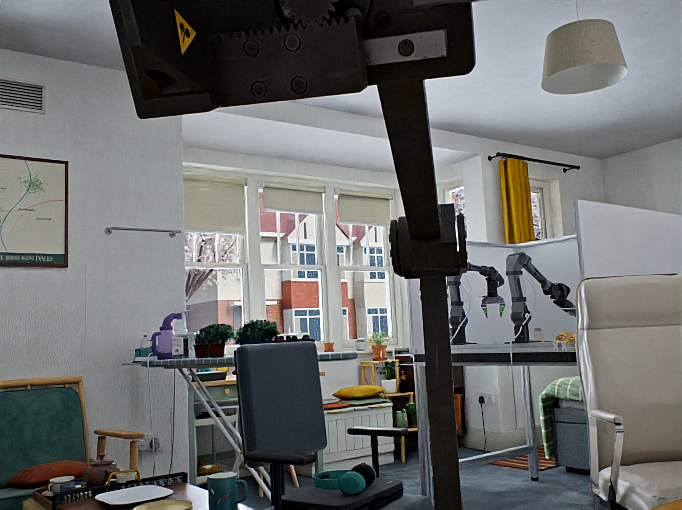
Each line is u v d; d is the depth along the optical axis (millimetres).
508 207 5519
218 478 1826
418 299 3882
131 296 3757
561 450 4445
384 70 250
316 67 239
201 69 239
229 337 3412
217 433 4782
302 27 235
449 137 5380
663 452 2408
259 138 4817
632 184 6273
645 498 2058
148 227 3864
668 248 3439
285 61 241
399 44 239
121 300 3723
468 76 4245
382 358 5467
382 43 240
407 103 483
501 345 3296
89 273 3643
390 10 241
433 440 818
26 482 2807
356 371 5540
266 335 3125
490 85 4420
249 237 5185
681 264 3504
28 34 3392
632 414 2395
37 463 3113
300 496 2089
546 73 3041
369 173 5890
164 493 2086
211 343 3247
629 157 6306
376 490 2119
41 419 3217
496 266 4353
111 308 3686
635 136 5805
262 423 2191
